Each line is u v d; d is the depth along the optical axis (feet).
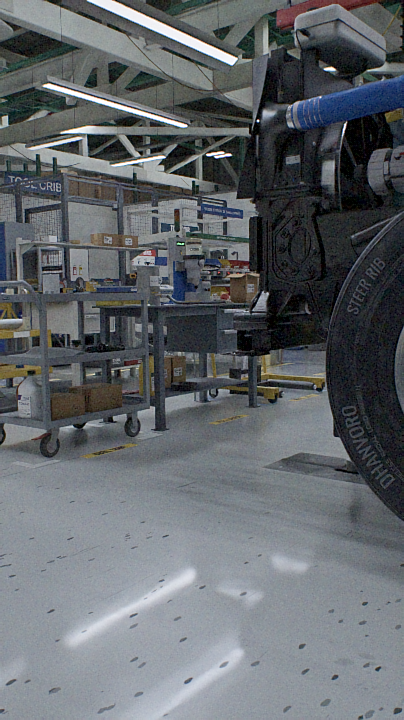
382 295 6.256
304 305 9.935
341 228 9.048
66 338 28.896
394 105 8.296
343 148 10.991
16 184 30.598
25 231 29.294
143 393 13.787
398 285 6.162
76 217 40.884
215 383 16.747
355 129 11.295
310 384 19.338
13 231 28.806
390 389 6.337
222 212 26.099
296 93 9.226
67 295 11.979
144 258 32.716
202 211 25.117
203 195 38.842
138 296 13.417
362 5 22.616
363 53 9.736
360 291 6.386
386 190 8.817
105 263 42.954
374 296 6.298
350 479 10.258
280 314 9.723
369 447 6.464
